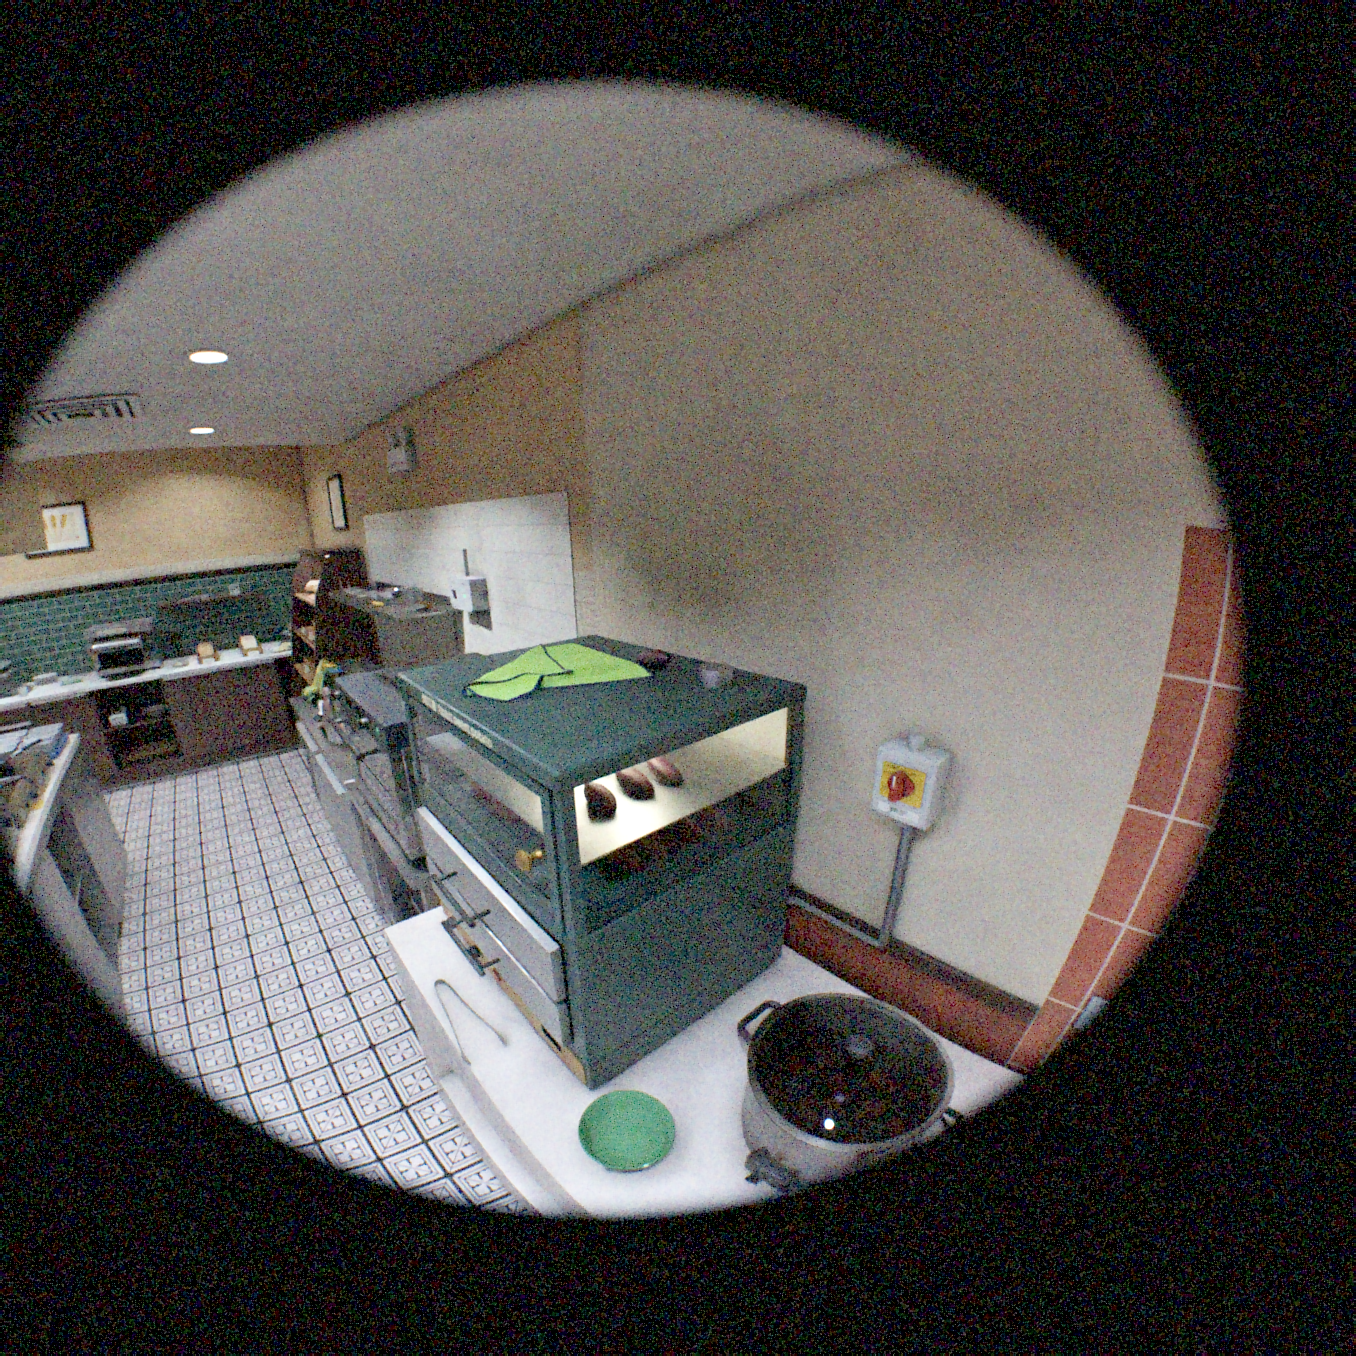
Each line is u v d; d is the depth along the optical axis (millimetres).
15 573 3403
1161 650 602
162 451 3870
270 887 2630
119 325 1064
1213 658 550
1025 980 799
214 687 3946
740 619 1150
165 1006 1812
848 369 851
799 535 998
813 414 921
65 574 3633
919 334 750
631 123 615
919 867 935
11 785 1737
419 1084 1593
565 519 1573
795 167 720
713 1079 878
